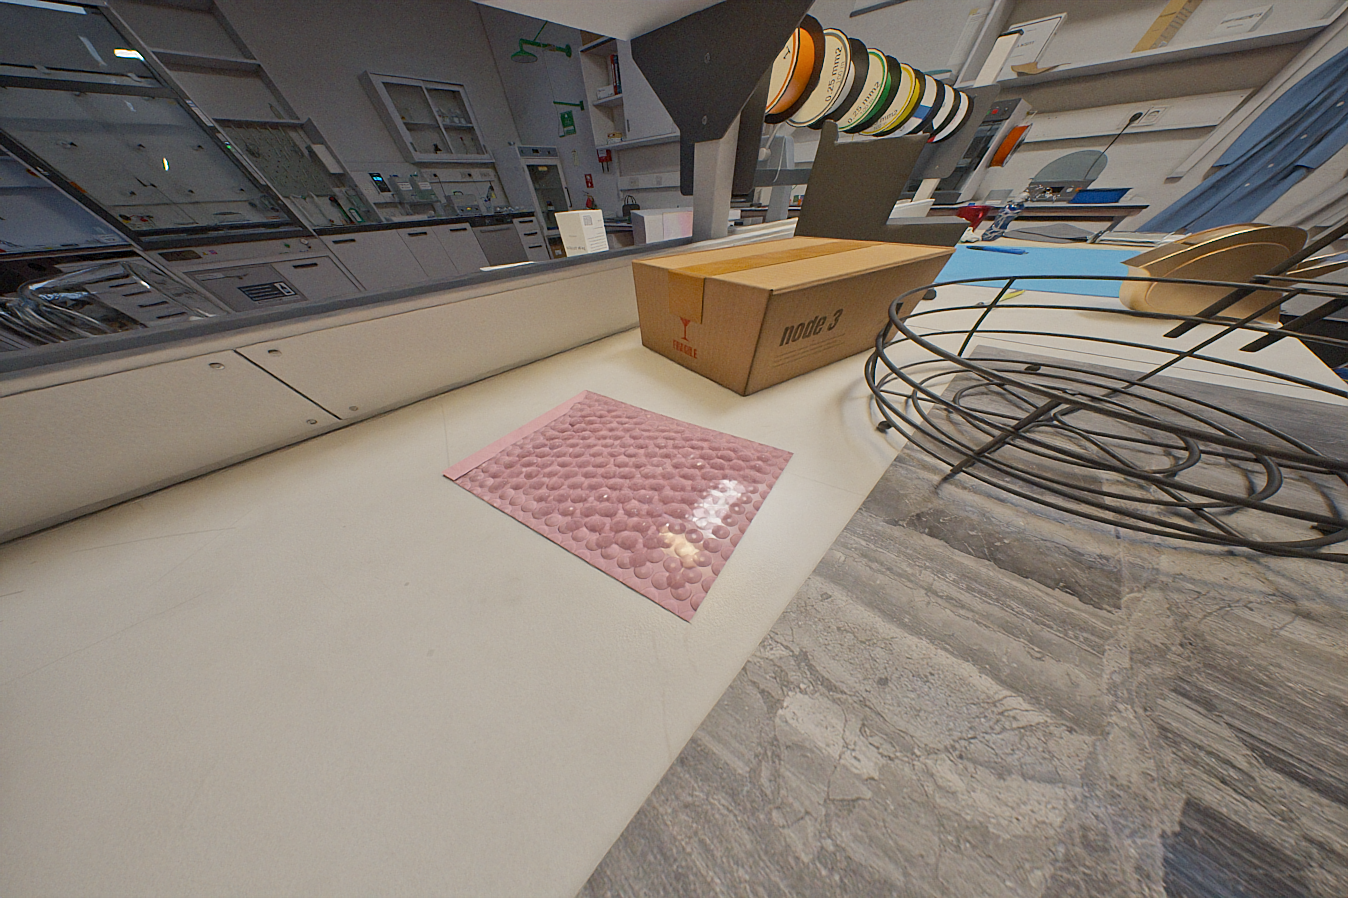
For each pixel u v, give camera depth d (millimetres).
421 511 187
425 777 100
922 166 937
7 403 155
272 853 90
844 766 97
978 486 181
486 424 257
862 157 358
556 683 118
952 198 1801
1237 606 127
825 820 89
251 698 119
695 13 299
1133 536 153
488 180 4099
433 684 120
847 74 420
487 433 247
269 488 208
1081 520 161
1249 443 90
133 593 154
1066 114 1675
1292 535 150
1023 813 88
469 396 295
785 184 606
